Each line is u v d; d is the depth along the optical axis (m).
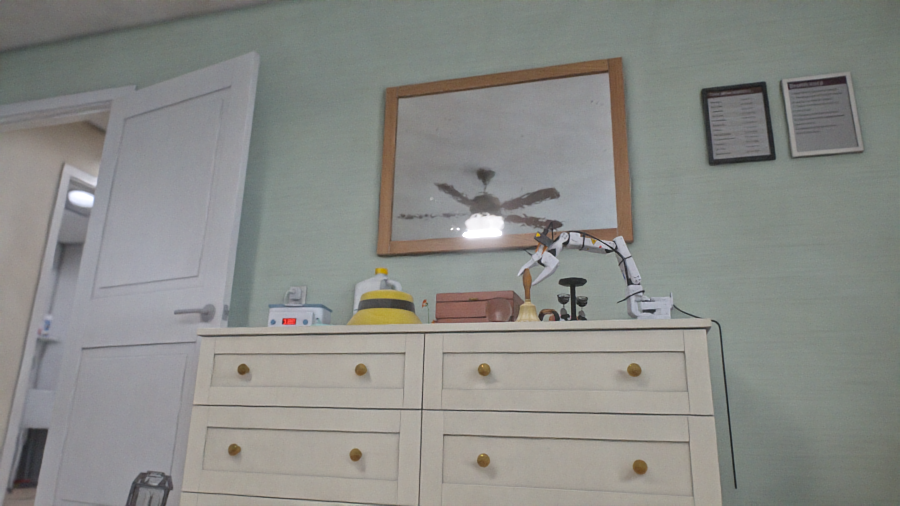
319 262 2.560
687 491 1.555
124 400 2.483
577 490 1.624
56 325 6.877
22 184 3.795
